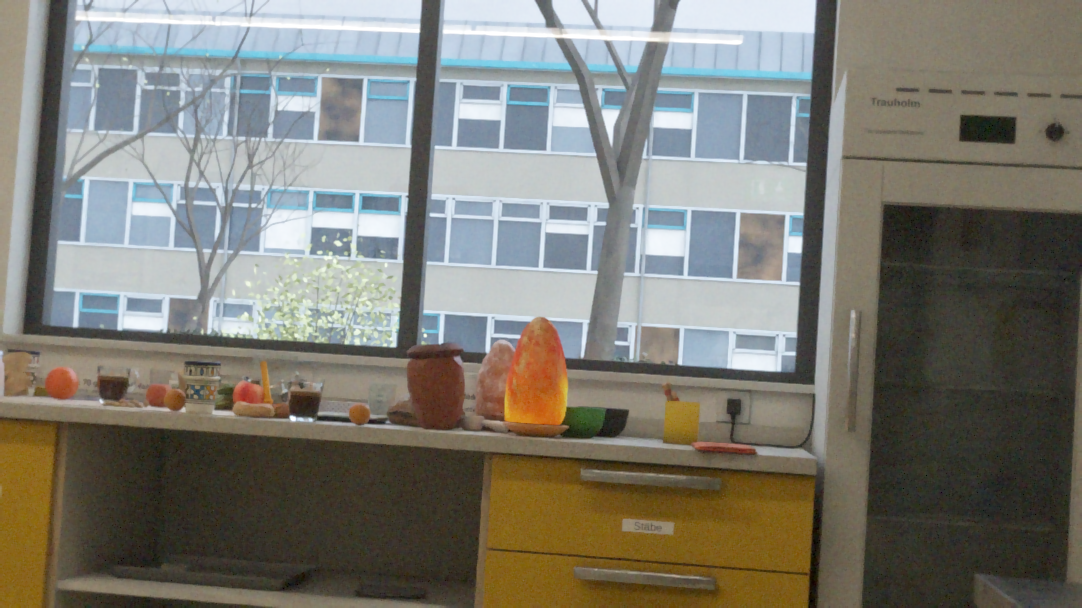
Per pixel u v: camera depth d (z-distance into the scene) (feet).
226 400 12.522
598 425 11.653
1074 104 10.953
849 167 11.124
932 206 11.053
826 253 12.264
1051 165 10.953
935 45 12.970
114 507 12.507
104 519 12.319
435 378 11.308
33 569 11.439
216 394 12.721
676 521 10.882
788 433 12.871
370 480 13.275
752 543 10.809
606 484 10.957
